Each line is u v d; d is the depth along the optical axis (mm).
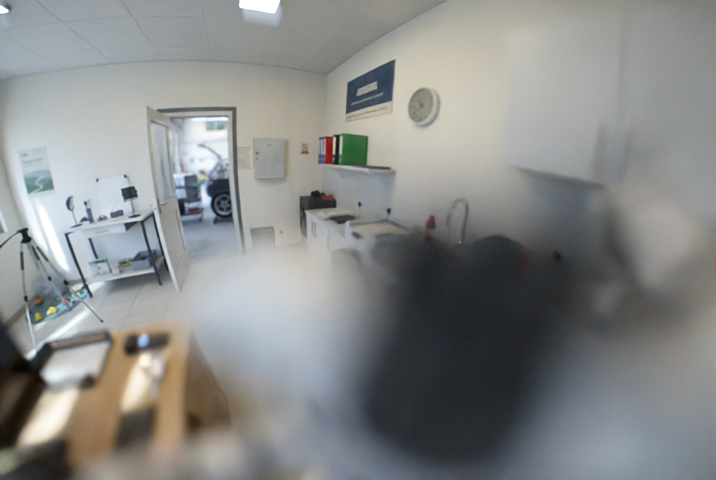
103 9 586
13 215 945
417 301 80
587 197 733
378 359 85
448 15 1052
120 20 758
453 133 1299
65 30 548
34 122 898
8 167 816
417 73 1418
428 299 74
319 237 2424
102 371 455
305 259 145
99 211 1697
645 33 251
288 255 148
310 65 2358
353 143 2034
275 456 234
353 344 91
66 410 285
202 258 2821
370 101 1952
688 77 205
